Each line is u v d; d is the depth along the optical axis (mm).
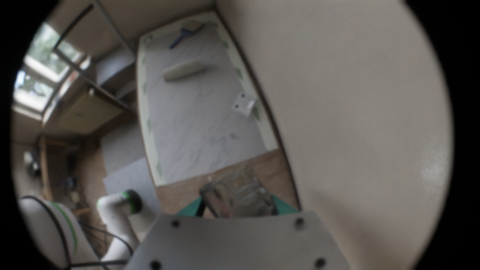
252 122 539
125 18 425
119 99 915
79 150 1127
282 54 312
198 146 523
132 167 634
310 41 197
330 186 287
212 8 641
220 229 74
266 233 69
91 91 659
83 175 1218
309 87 270
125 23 461
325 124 259
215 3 602
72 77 480
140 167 636
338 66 165
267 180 515
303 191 455
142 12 457
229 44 590
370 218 145
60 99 479
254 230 72
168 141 522
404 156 79
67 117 666
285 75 346
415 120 53
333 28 129
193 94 549
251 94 556
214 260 51
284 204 125
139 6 402
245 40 496
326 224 319
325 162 293
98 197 1196
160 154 515
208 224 78
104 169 1253
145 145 519
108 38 477
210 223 79
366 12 54
